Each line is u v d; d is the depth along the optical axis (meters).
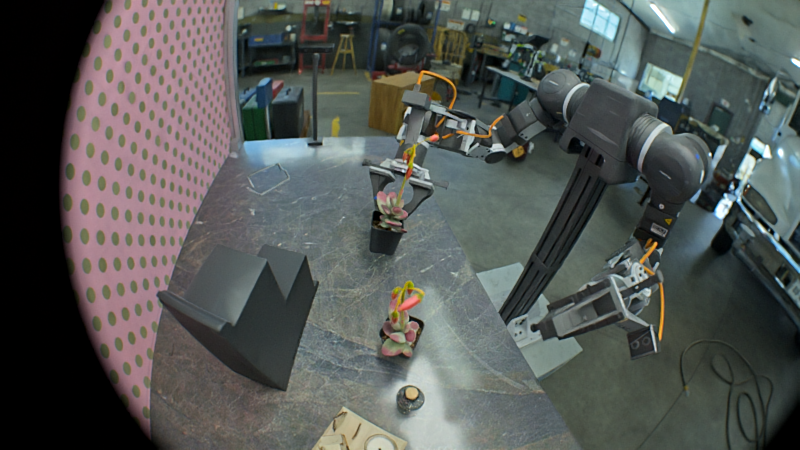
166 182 0.347
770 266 1.167
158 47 0.245
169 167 0.359
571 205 0.532
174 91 0.349
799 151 1.109
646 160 0.356
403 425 0.286
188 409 0.154
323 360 0.341
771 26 2.389
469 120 0.587
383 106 2.868
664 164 0.322
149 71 0.237
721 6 3.488
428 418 0.305
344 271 0.508
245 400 0.227
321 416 0.261
